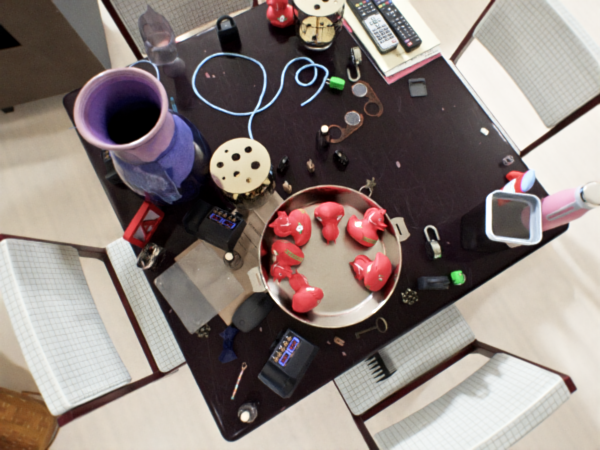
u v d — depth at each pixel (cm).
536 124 169.5
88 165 161.5
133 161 71.8
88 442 135.7
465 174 101.1
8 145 163.2
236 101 105.4
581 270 153.6
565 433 138.7
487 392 91.0
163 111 64.9
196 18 125.1
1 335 144.1
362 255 90.5
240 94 105.9
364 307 89.8
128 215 96.9
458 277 90.4
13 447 131.3
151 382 110.1
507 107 171.4
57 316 89.9
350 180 100.1
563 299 150.7
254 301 88.9
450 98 106.6
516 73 122.7
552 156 165.8
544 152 166.2
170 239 95.5
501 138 103.8
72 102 104.5
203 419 138.1
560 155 166.0
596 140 168.0
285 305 87.0
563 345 146.3
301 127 103.7
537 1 107.7
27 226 154.6
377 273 85.1
